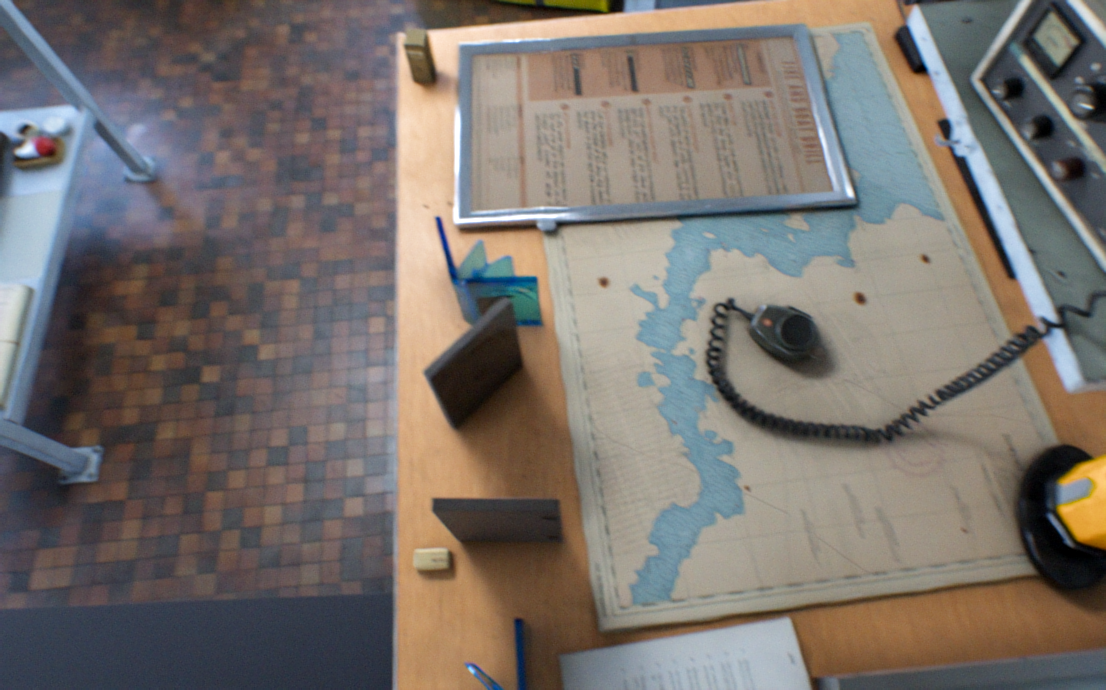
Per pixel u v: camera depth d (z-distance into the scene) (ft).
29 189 6.827
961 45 2.806
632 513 3.018
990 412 3.160
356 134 8.249
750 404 3.212
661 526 2.990
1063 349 2.265
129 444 6.704
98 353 7.129
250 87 8.620
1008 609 2.826
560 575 2.935
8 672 3.450
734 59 4.109
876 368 3.268
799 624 2.826
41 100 8.638
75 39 9.075
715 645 2.774
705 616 2.833
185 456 6.636
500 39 4.270
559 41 4.183
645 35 4.179
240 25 9.089
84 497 6.498
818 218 3.635
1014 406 3.168
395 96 8.483
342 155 8.121
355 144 8.185
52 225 6.634
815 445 3.120
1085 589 2.848
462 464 3.151
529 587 2.919
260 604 3.548
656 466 3.102
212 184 8.001
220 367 7.019
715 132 3.865
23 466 6.644
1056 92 2.375
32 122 7.112
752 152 3.797
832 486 3.040
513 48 4.177
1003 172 2.537
